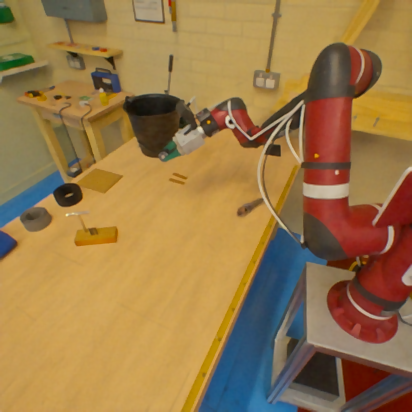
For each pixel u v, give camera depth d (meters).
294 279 1.860
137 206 1.178
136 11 1.672
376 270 0.713
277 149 1.533
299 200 1.969
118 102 1.947
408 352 0.771
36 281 0.899
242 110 0.954
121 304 0.838
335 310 0.847
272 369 1.331
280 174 1.354
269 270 1.916
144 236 1.048
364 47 1.265
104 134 2.565
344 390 1.376
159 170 1.382
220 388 1.382
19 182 2.532
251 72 1.574
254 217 1.125
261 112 1.696
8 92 2.223
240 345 1.538
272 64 1.495
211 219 1.117
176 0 1.528
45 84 2.472
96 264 0.950
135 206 1.178
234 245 1.014
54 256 0.976
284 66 1.472
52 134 2.220
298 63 1.432
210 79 1.721
